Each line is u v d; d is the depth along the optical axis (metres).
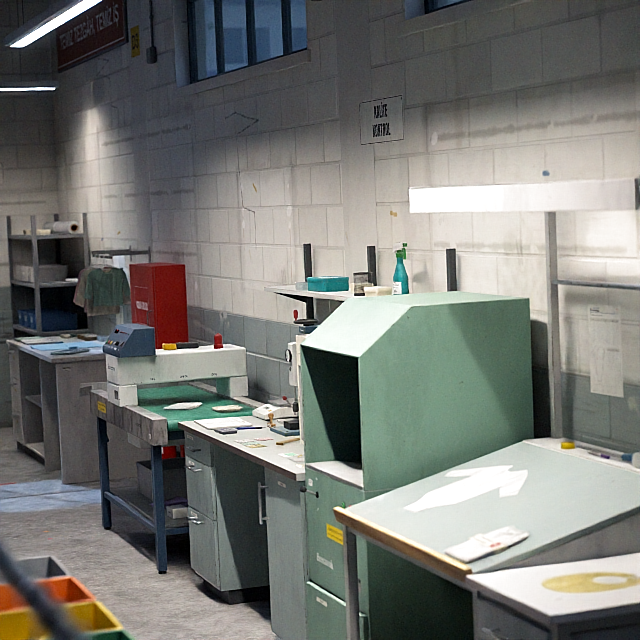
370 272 6.814
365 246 7.249
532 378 5.819
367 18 7.053
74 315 12.789
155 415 8.057
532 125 5.695
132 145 11.229
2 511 9.925
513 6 5.753
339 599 5.759
